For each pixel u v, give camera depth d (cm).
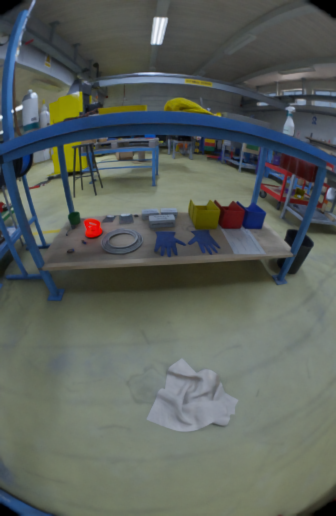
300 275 115.1
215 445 41.6
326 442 25.7
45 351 69.1
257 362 69.1
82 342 76.3
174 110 47.2
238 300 99.0
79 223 117.8
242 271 118.5
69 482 21.9
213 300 99.4
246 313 91.7
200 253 93.0
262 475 25.3
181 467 34.8
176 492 25.0
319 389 50.4
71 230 110.3
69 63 209.9
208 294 102.9
